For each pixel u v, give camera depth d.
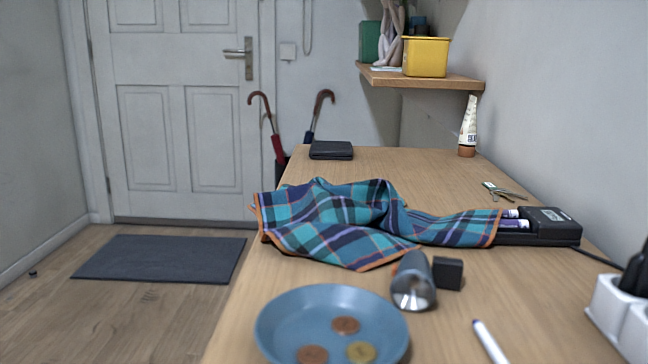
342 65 2.273
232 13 2.220
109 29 2.258
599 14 0.547
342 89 2.314
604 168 0.534
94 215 2.601
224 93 2.356
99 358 1.495
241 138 2.422
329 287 0.389
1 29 1.835
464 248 0.514
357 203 0.527
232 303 0.395
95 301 1.830
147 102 2.381
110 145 2.465
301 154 0.931
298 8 2.190
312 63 2.276
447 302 0.404
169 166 2.504
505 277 0.449
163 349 1.557
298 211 0.557
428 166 0.862
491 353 0.328
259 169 2.477
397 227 0.524
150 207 2.581
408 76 1.050
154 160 2.490
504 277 0.449
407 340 0.317
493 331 0.362
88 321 1.695
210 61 2.292
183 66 2.306
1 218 1.889
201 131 2.423
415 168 0.846
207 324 1.709
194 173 2.512
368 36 1.696
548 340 0.350
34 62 2.067
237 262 2.204
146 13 2.228
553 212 0.550
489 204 0.660
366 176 0.787
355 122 2.368
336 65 2.275
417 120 1.855
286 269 0.458
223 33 2.254
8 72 1.895
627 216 0.485
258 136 2.415
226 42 2.257
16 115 1.962
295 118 2.374
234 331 0.356
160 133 2.436
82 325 1.668
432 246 0.517
